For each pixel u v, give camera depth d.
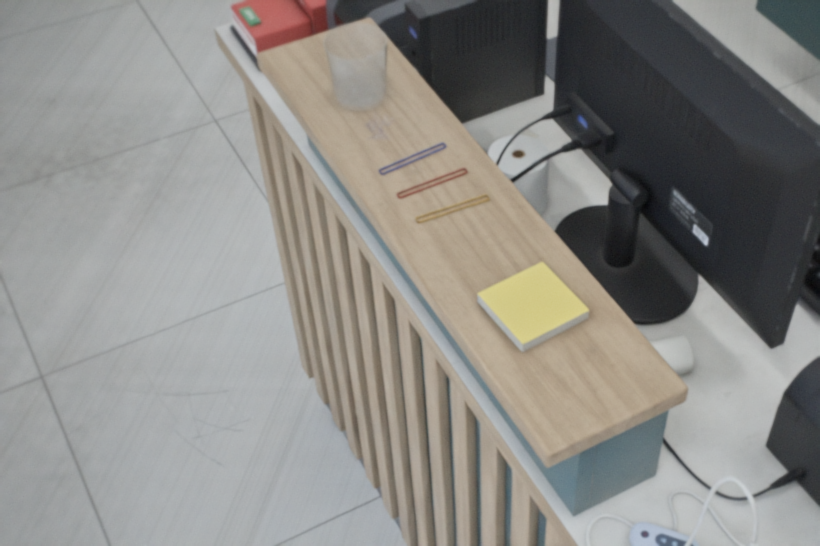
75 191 2.714
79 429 2.267
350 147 1.240
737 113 1.053
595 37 1.209
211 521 2.128
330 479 2.186
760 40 3.080
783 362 1.234
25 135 2.847
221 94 2.949
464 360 1.229
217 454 2.225
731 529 1.101
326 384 2.108
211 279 2.527
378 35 1.372
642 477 1.127
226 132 2.851
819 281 1.264
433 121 1.267
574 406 1.011
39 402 2.312
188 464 2.211
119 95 2.949
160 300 2.488
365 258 1.491
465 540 1.563
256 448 2.233
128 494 2.168
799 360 1.236
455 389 1.322
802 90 2.939
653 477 1.140
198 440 2.247
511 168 1.320
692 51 1.091
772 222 1.066
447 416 1.445
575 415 1.005
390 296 1.455
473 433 1.364
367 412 1.855
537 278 1.095
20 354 2.393
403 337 1.440
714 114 1.074
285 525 2.121
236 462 2.213
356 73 1.324
